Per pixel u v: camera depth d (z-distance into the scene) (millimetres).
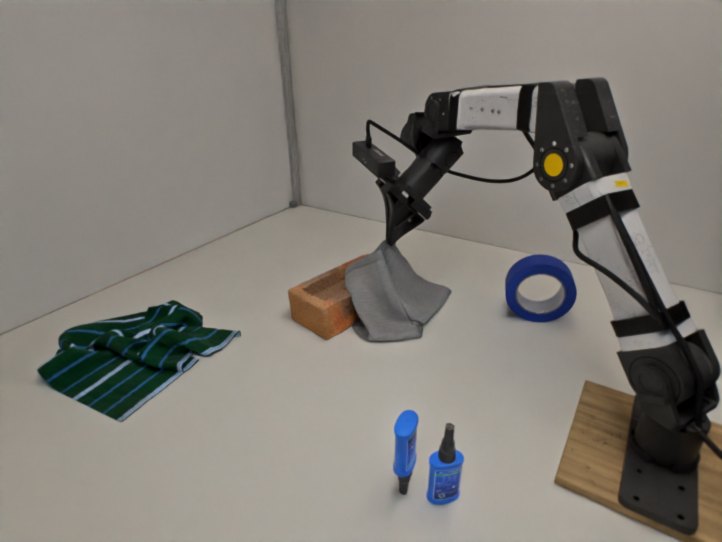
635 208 514
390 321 805
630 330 500
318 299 783
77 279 918
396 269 837
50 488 535
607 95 530
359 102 1170
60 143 832
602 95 527
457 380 685
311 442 587
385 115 1143
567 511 493
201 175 1109
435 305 846
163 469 555
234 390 678
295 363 731
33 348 785
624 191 509
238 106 1153
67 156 847
